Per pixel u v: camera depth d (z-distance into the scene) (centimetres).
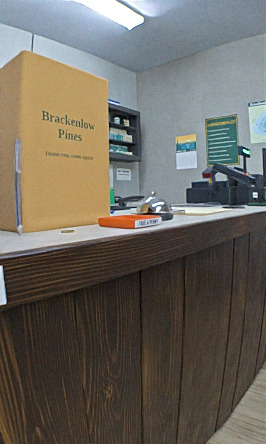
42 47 252.5
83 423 37.3
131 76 355.3
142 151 366.9
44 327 32.6
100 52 297.5
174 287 54.4
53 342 33.5
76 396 36.4
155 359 51.0
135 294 45.9
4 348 28.4
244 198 154.9
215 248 68.3
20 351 30.0
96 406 39.9
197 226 50.0
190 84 307.8
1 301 23.6
